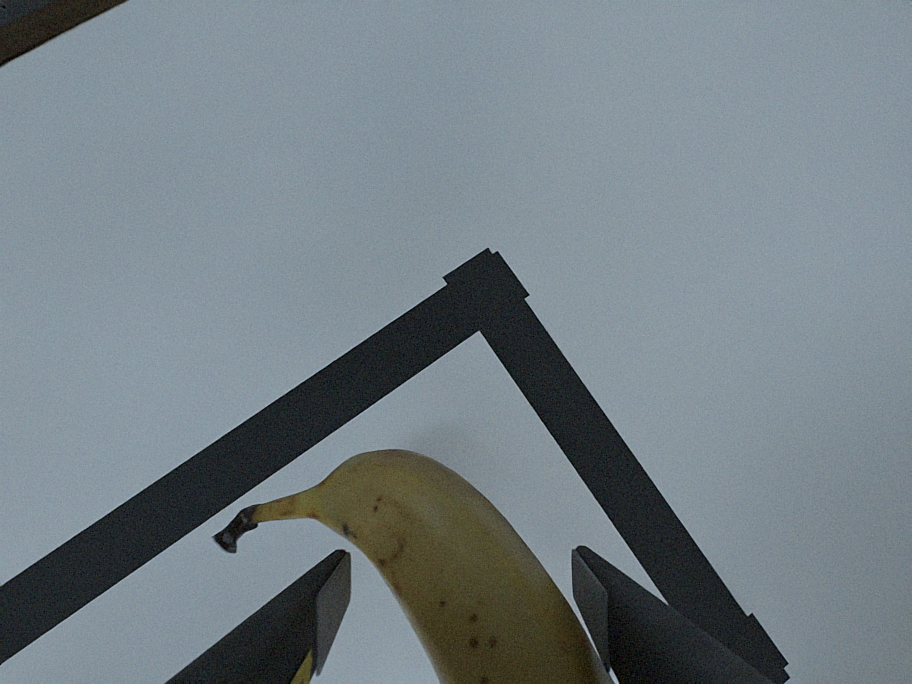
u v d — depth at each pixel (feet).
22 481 0.628
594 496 0.673
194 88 0.713
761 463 0.697
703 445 0.694
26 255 0.666
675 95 0.765
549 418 0.683
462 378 0.684
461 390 0.681
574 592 0.348
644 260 0.725
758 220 0.747
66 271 0.666
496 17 0.762
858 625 0.676
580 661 0.275
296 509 0.385
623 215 0.733
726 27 0.788
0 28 0.838
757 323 0.724
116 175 0.689
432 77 0.741
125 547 0.625
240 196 0.697
